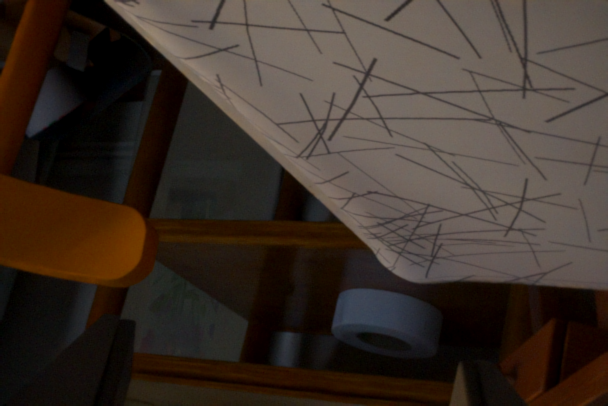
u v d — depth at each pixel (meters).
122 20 1.134
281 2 0.461
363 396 1.381
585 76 0.461
